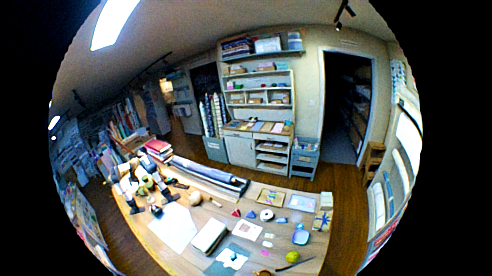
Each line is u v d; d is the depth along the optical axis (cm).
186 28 126.5
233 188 101.2
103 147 240.1
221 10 97.5
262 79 207.3
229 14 110.5
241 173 246.9
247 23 146.0
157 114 470.7
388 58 68.6
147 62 226.9
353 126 242.4
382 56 78.4
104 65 111.3
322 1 57.7
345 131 304.7
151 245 57.2
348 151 229.5
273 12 108.1
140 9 48.6
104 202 172.8
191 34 153.9
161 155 147.5
